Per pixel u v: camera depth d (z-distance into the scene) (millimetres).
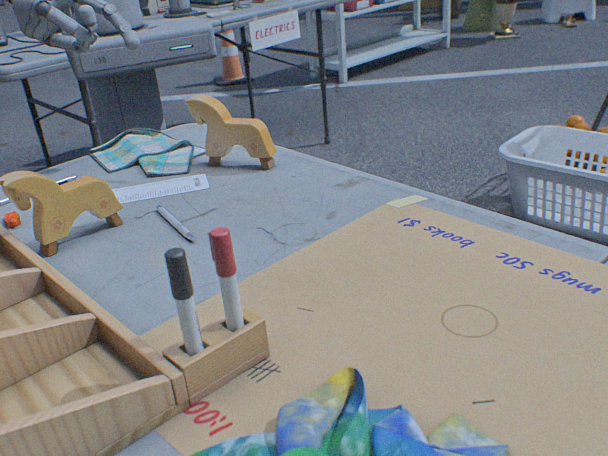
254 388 591
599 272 713
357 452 483
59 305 727
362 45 4796
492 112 3523
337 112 3770
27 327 608
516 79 4064
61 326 624
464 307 676
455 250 783
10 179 799
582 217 2190
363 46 4785
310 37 4400
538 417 529
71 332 634
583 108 3450
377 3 4404
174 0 1586
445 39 4980
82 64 1388
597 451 493
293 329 667
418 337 637
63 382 604
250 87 3627
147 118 1564
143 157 1145
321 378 595
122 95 1513
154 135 1264
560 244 775
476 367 590
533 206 2306
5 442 459
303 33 6105
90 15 1033
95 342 657
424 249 792
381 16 6570
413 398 561
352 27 6162
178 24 1498
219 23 2571
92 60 1392
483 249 779
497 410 540
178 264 531
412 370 594
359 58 4445
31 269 743
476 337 629
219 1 2951
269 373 608
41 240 852
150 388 538
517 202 2353
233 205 959
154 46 1430
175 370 559
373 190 963
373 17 6558
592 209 2147
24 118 4254
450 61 4631
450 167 2885
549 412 533
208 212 944
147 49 1427
